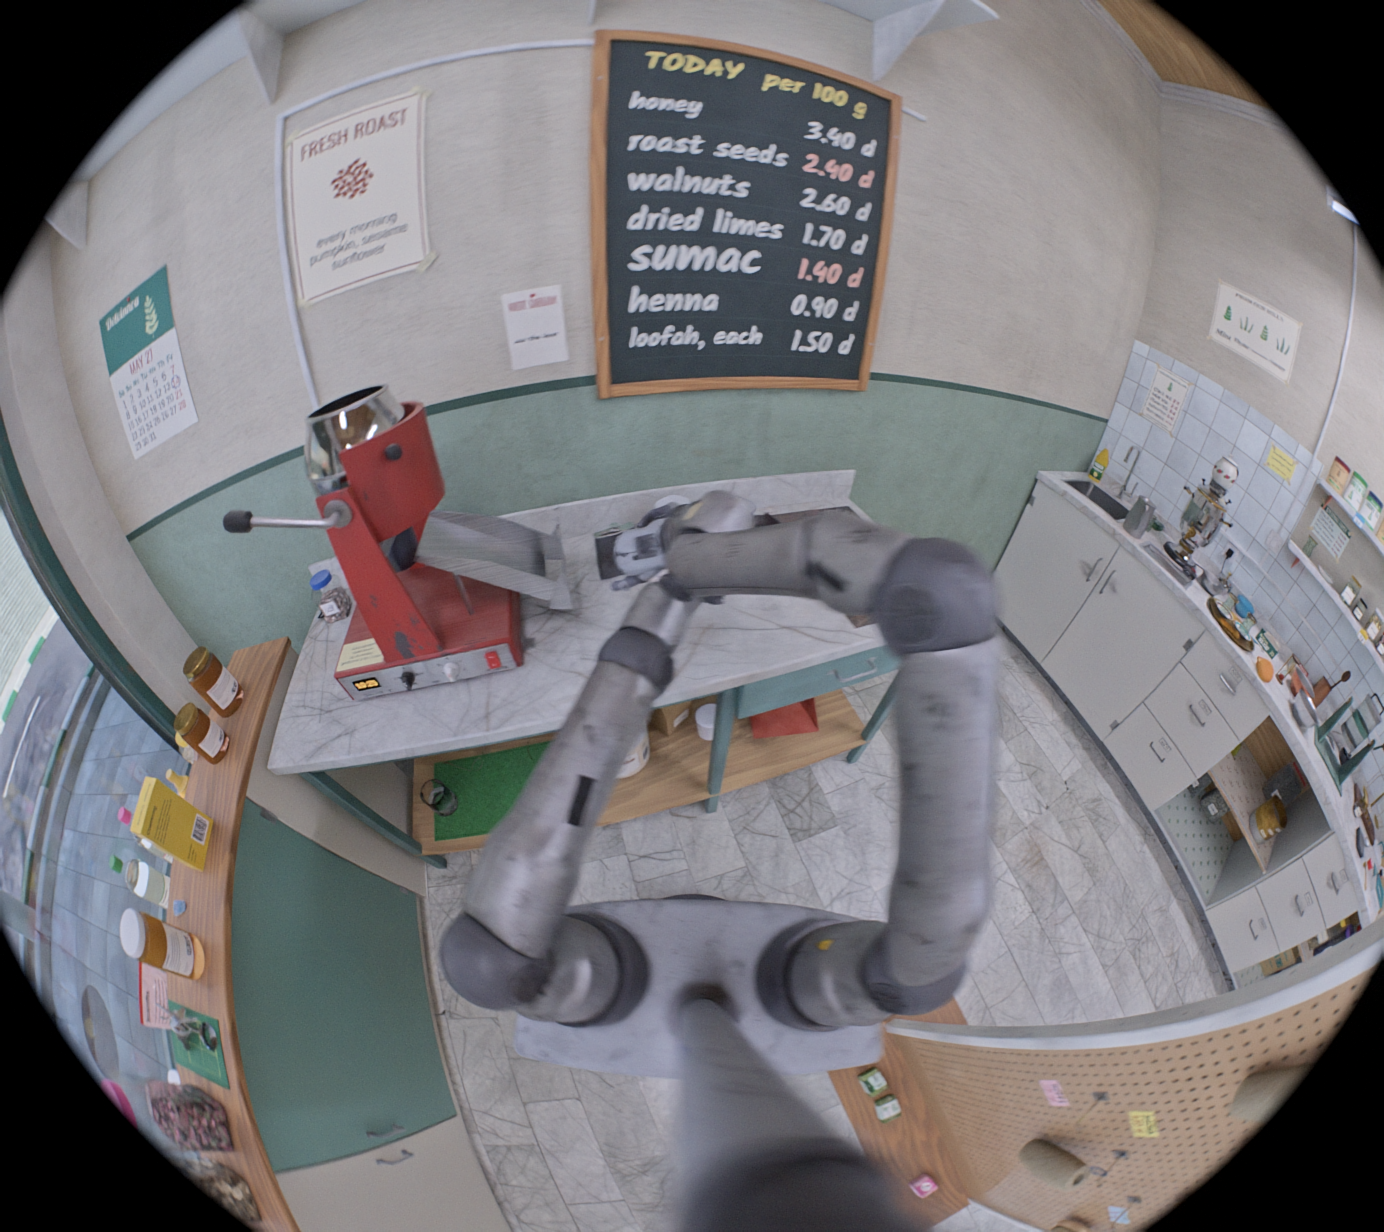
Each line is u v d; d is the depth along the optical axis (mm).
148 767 1003
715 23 295
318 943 502
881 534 291
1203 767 868
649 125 475
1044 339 1065
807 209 674
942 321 960
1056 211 689
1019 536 1770
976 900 247
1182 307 788
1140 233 706
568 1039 352
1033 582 1740
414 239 506
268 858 483
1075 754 1475
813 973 358
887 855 1254
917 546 266
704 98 445
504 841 341
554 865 341
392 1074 432
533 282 666
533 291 678
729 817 1374
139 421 365
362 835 861
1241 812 669
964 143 545
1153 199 550
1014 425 1321
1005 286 897
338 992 469
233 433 560
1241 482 824
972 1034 451
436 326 653
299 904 510
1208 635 875
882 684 1798
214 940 255
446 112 332
